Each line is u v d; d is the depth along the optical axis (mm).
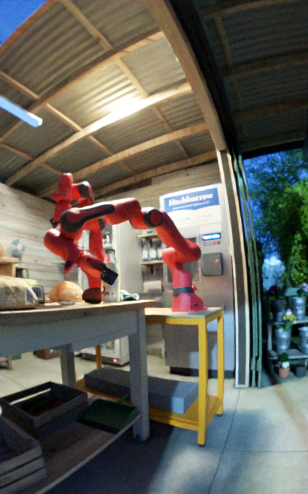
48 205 3603
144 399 1065
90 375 1471
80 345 749
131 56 1428
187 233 2208
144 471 753
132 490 627
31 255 3228
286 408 1132
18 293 539
